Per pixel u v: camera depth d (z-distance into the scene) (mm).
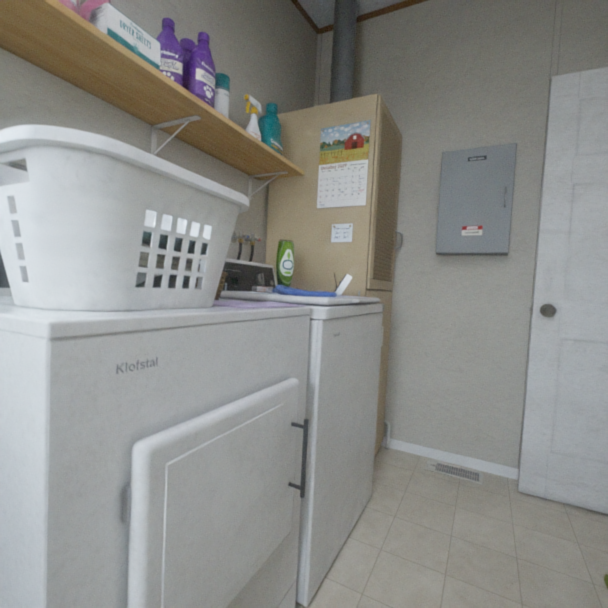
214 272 748
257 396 743
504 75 1921
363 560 1291
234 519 683
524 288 1897
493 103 1948
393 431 2234
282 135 1933
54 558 426
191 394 611
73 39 855
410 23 2141
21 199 509
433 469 1981
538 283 1727
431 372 2123
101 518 477
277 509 832
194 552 589
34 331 415
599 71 1611
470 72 1997
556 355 1703
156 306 632
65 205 494
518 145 1898
